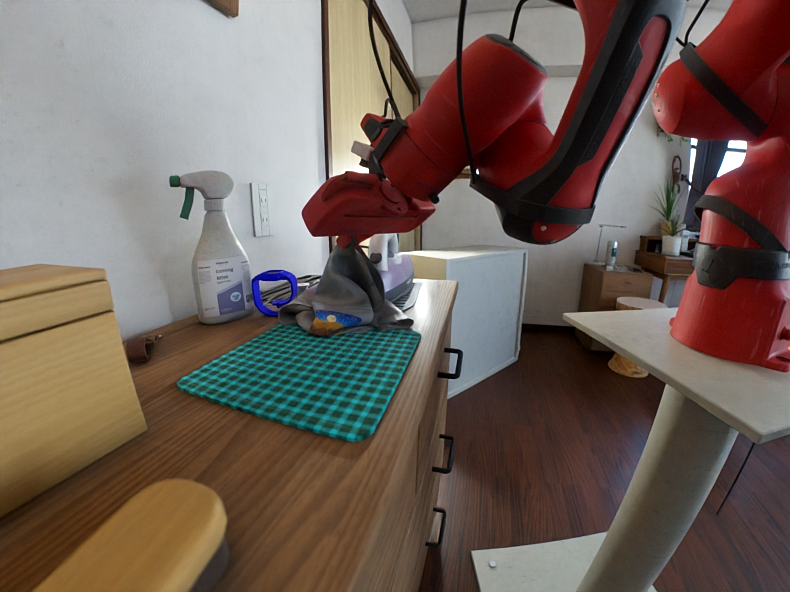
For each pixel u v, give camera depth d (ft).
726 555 1.709
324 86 2.833
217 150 1.712
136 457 0.553
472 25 6.093
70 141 0.956
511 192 0.884
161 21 1.218
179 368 0.971
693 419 1.018
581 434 3.803
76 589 0.209
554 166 0.754
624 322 1.385
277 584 0.336
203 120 1.584
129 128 1.186
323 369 0.954
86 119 1.000
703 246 0.997
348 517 0.451
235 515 0.445
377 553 0.593
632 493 1.300
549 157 0.771
